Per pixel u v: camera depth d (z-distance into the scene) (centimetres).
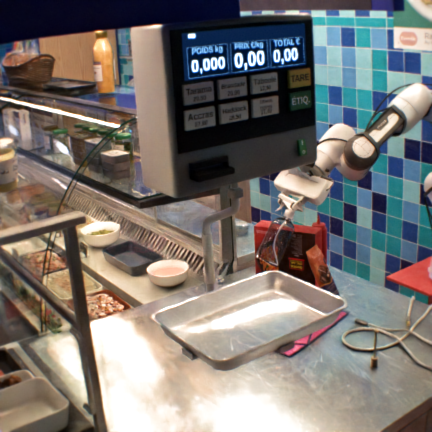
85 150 245.5
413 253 328.5
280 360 171.6
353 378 160.3
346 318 191.2
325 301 146.4
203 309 149.0
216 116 120.6
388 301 199.4
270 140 130.1
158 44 112.7
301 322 143.1
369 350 171.8
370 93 328.3
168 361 174.7
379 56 317.1
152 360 175.6
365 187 347.1
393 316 189.7
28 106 323.7
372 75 324.2
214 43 116.7
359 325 186.4
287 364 169.4
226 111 120.8
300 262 205.9
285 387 159.1
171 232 258.8
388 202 335.6
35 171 374.6
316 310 147.8
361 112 336.8
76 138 244.3
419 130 307.5
